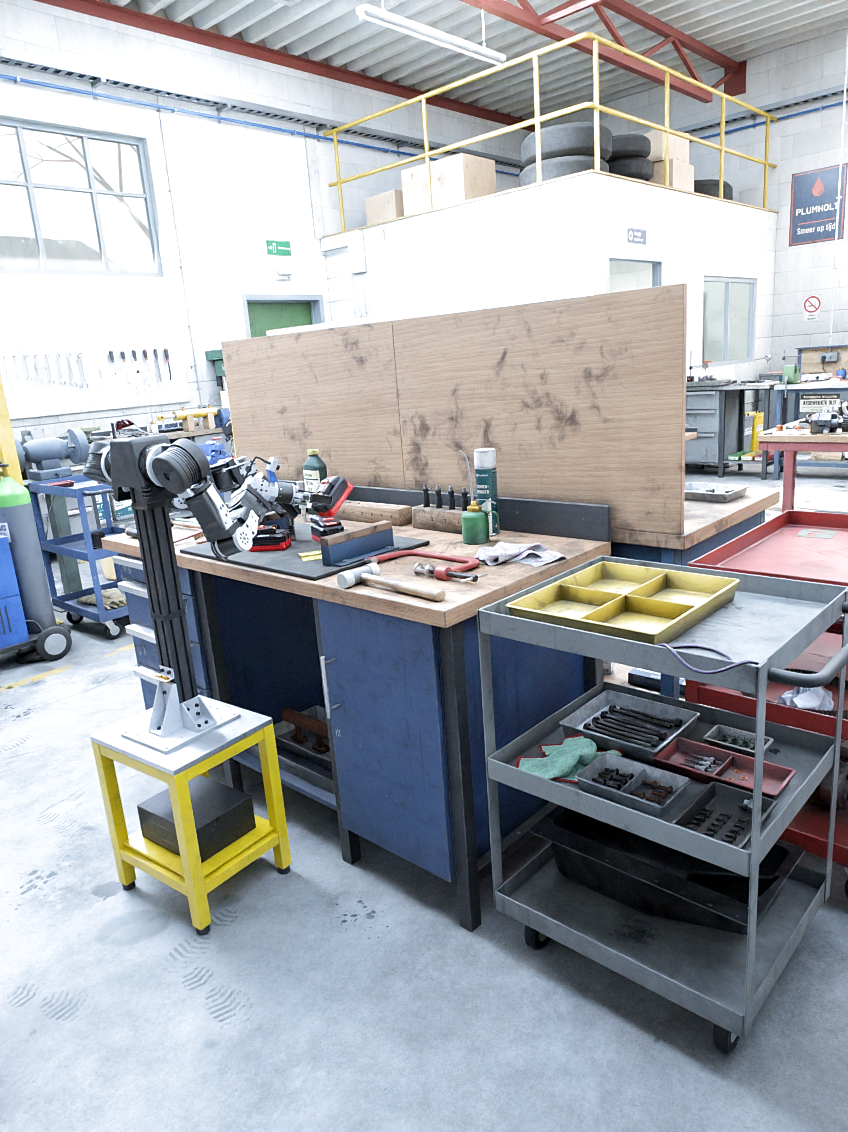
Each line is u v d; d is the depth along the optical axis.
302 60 8.168
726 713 1.836
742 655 1.399
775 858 1.711
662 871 1.642
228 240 7.830
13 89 6.263
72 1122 1.506
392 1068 1.569
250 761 2.502
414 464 2.616
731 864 1.357
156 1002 1.780
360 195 8.996
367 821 2.077
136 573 2.656
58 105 6.522
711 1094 1.464
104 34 6.720
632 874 1.639
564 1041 1.600
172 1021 1.724
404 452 2.634
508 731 2.003
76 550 4.189
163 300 7.410
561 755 1.746
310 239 8.560
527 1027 1.640
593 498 2.179
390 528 2.199
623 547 2.183
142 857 2.094
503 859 1.992
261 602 2.635
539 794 1.627
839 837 1.930
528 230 6.932
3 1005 1.806
